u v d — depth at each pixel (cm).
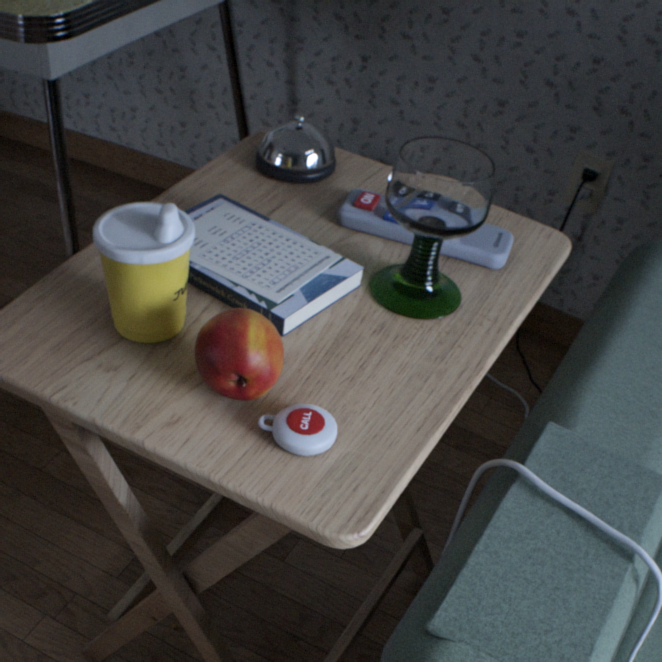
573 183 145.1
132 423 62.6
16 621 125.9
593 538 63.3
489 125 144.7
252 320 60.3
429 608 59.9
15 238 178.2
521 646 57.4
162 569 84.1
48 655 123.4
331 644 129.1
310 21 144.0
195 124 175.5
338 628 130.7
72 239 129.3
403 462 63.0
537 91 135.1
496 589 59.8
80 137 192.1
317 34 145.6
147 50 165.0
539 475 66.3
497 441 156.3
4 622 125.6
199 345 60.7
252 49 154.3
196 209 75.6
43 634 125.2
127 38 111.9
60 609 127.8
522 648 57.3
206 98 168.7
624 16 117.4
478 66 136.5
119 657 124.4
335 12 140.3
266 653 127.2
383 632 131.1
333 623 131.2
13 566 131.2
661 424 71.5
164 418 63.2
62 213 125.6
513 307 75.1
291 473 61.4
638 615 79.8
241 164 84.7
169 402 64.2
